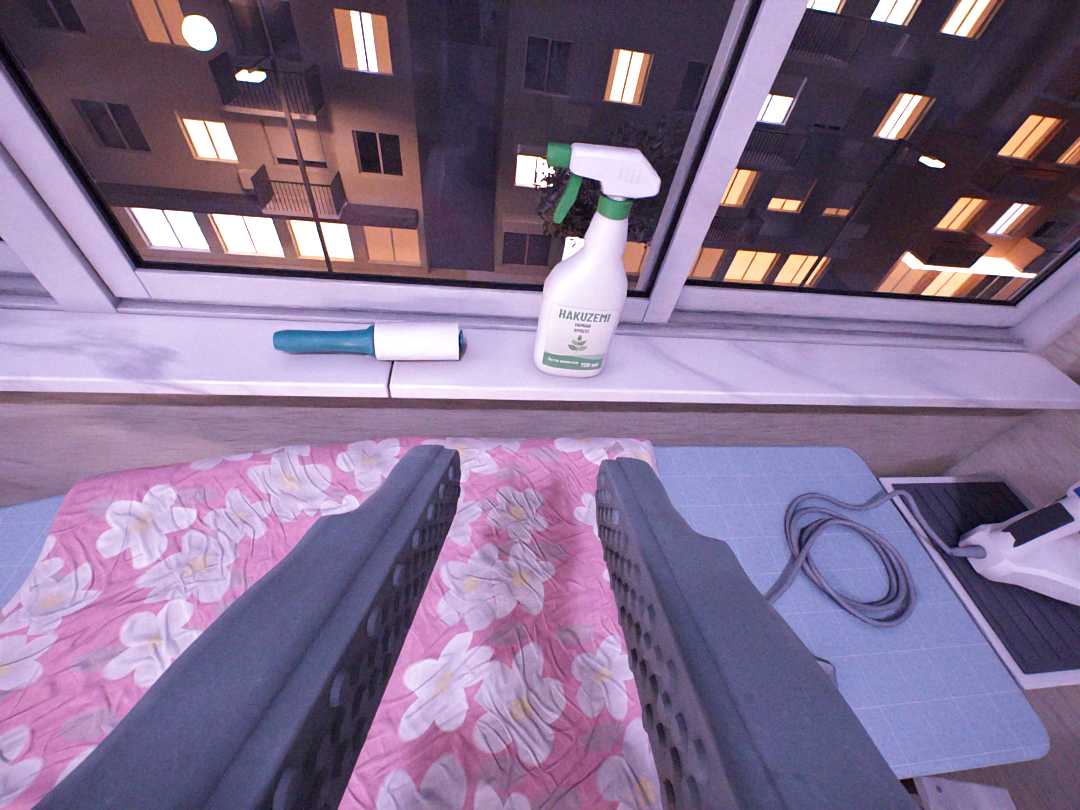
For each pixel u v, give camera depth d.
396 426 0.716
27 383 0.478
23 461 0.695
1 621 0.386
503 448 0.577
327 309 0.602
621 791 0.360
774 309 0.719
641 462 0.094
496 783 0.358
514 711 0.393
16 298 0.540
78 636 0.387
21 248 0.481
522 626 0.441
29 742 0.338
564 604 0.460
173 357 0.519
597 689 0.413
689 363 0.640
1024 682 0.480
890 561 0.548
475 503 0.524
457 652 0.418
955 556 0.570
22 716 0.348
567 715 0.396
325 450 0.537
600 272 0.469
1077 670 0.497
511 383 0.564
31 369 0.481
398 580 0.055
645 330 0.670
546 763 0.371
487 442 0.582
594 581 0.481
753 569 0.516
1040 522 0.488
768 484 0.603
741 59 0.421
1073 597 0.525
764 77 0.430
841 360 0.696
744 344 0.690
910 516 0.611
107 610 0.403
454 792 0.351
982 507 0.635
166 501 0.473
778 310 0.722
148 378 0.494
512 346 0.613
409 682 0.397
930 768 0.408
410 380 0.545
